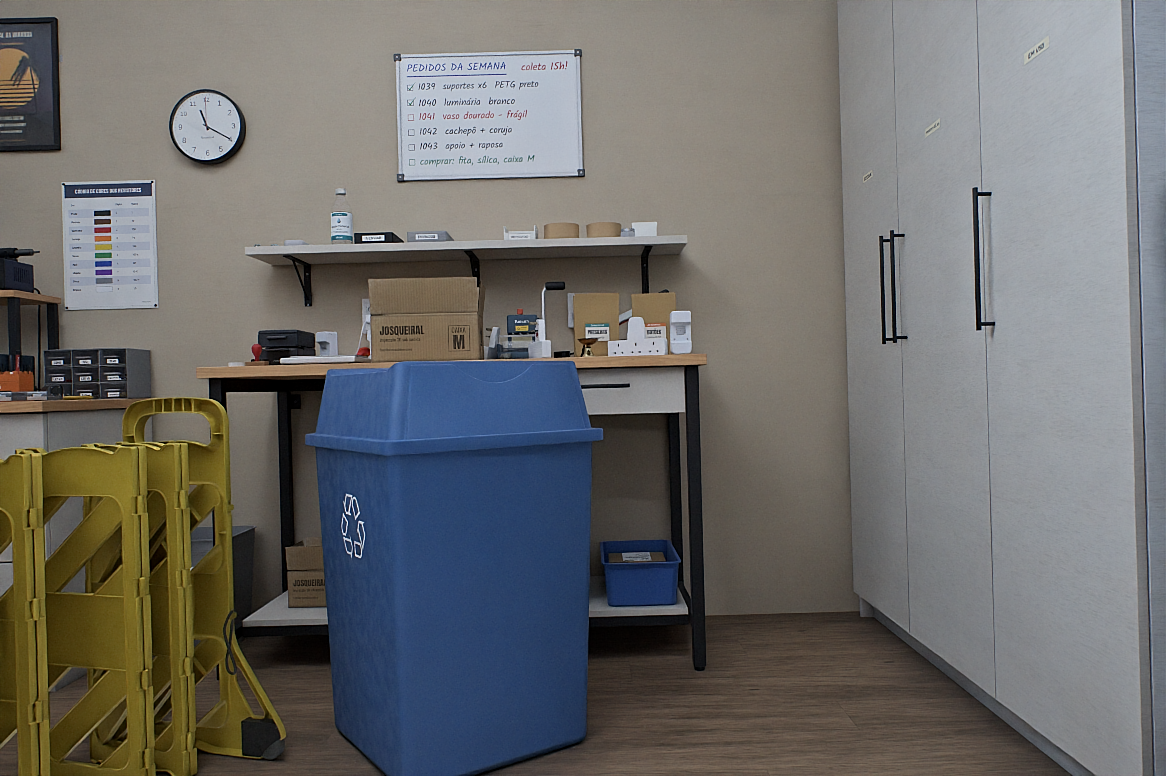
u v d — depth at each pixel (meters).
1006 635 1.824
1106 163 1.434
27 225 2.934
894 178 2.401
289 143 2.937
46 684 1.560
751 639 2.650
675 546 2.892
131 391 2.782
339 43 2.938
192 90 2.936
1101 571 1.479
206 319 2.935
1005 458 1.807
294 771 1.807
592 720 2.040
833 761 1.785
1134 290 1.384
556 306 2.939
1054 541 1.626
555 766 1.797
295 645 2.718
